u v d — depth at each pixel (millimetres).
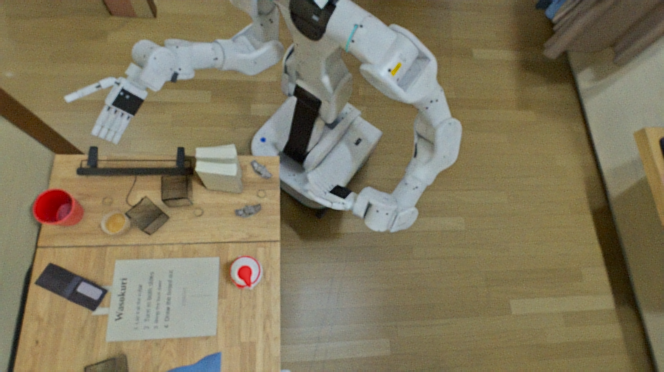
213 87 2349
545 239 2328
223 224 1216
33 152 1247
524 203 2386
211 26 2485
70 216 1079
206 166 1085
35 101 2170
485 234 2285
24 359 1031
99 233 1158
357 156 1917
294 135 1607
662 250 2042
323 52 1020
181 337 1099
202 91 2330
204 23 2485
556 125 2607
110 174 1201
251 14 1064
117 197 1199
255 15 1071
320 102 1331
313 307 2023
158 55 995
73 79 2242
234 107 2325
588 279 2284
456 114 2526
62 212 1155
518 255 2272
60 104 2184
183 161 1245
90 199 1186
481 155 2453
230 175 1091
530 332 2136
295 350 1945
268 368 1104
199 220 1210
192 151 2202
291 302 2016
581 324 2190
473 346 2071
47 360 1037
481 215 2321
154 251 1163
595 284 2280
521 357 2086
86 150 2122
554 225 2366
